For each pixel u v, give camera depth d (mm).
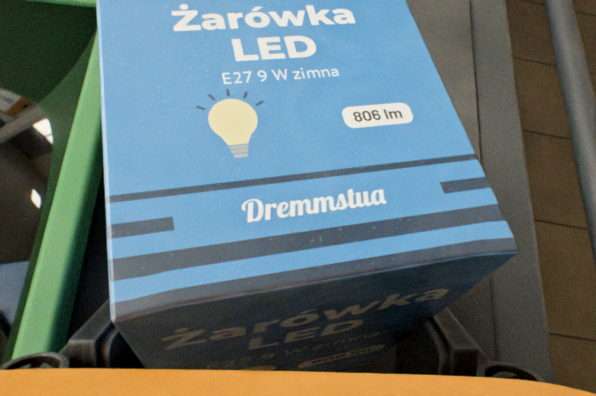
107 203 70
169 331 73
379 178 78
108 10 88
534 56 1762
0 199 174
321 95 85
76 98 200
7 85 198
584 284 1336
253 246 70
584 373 1213
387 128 84
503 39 282
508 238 77
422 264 73
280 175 76
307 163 78
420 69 92
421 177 80
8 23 214
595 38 1863
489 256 75
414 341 118
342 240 72
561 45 300
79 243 172
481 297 199
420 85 90
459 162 82
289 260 69
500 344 193
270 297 70
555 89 1694
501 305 201
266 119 81
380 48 93
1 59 204
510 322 198
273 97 83
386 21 97
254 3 94
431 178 80
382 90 88
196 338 80
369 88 88
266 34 90
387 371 179
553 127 1605
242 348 93
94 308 175
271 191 74
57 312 157
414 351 117
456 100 251
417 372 114
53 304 158
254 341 90
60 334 160
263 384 60
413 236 74
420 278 78
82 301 176
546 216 1428
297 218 73
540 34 1827
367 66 90
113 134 75
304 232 72
